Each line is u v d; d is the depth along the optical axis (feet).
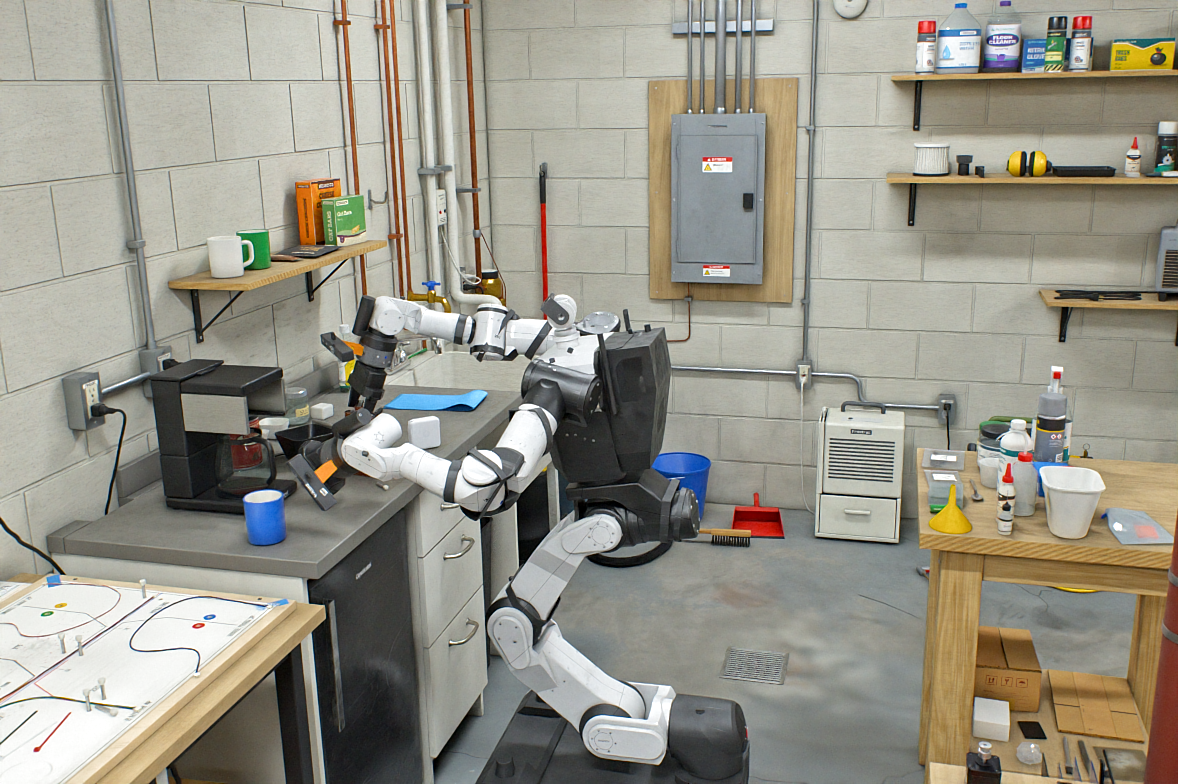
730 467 16.140
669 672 11.675
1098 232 14.092
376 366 8.850
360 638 8.332
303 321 11.113
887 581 13.702
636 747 8.784
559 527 8.796
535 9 15.165
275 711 7.714
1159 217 13.870
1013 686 9.111
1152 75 12.733
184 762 8.046
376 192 12.529
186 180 9.172
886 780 9.805
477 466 7.073
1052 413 8.804
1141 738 8.700
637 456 8.181
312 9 10.982
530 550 14.419
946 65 13.471
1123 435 14.642
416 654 9.429
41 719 5.647
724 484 16.230
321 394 11.328
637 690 9.257
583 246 15.849
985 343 14.790
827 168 14.729
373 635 8.545
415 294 13.207
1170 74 12.684
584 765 9.147
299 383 10.966
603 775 9.010
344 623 8.068
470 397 10.833
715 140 14.618
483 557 11.353
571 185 15.668
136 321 8.652
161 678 6.021
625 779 8.953
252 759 7.877
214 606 6.855
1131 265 14.092
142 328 8.725
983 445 9.021
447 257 14.614
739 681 11.474
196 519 8.064
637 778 8.963
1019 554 7.774
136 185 8.575
